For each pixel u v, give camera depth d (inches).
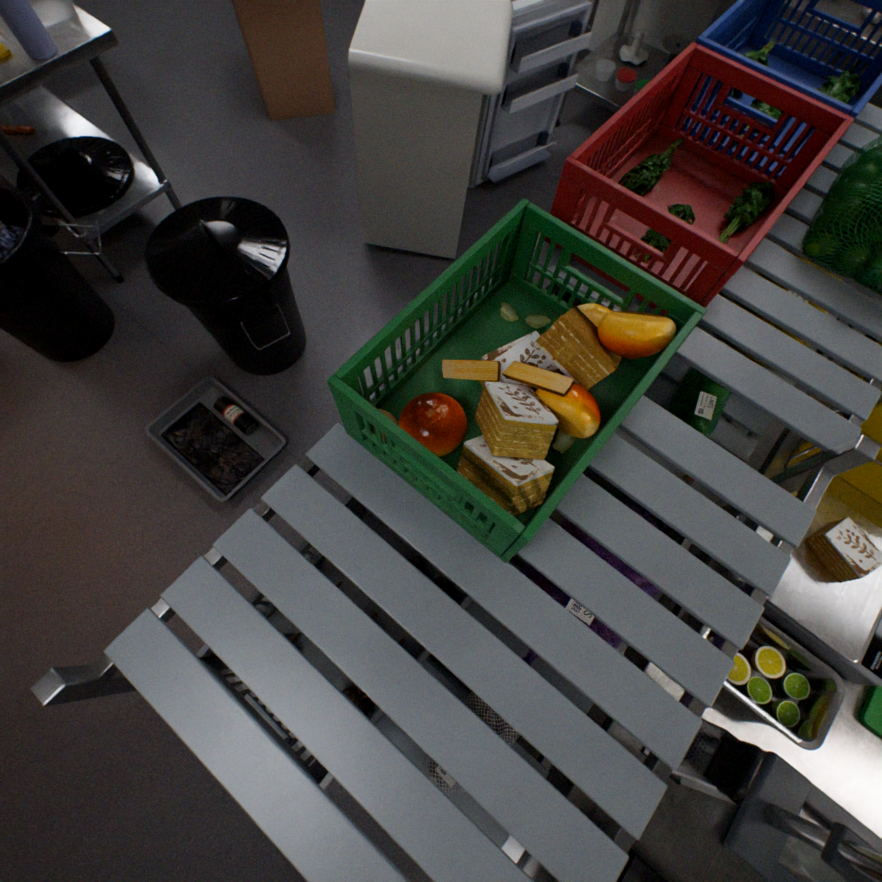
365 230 93.89
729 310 33.38
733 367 31.64
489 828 34.18
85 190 84.52
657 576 26.42
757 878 33.59
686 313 25.56
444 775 32.36
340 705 23.61
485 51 68.40
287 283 74.15
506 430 23.75
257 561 26.05
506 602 25.66
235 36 124.05
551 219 27.05
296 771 22.53
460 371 28.91
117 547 75.13
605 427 22.34
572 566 26.48
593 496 28.03
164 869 60.54
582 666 24.61
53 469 79.50
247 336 71.58
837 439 29.91
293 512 27.12
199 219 66.26
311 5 94.36
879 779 36.06
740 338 32.53
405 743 35.97
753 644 39.30
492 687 24.11
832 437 29.95
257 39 97.47
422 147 76.47
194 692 23.62
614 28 113.97
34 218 69.00
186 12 127.22
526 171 108.97
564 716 23.73
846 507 40.90
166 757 64.99
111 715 66.62
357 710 23.57
